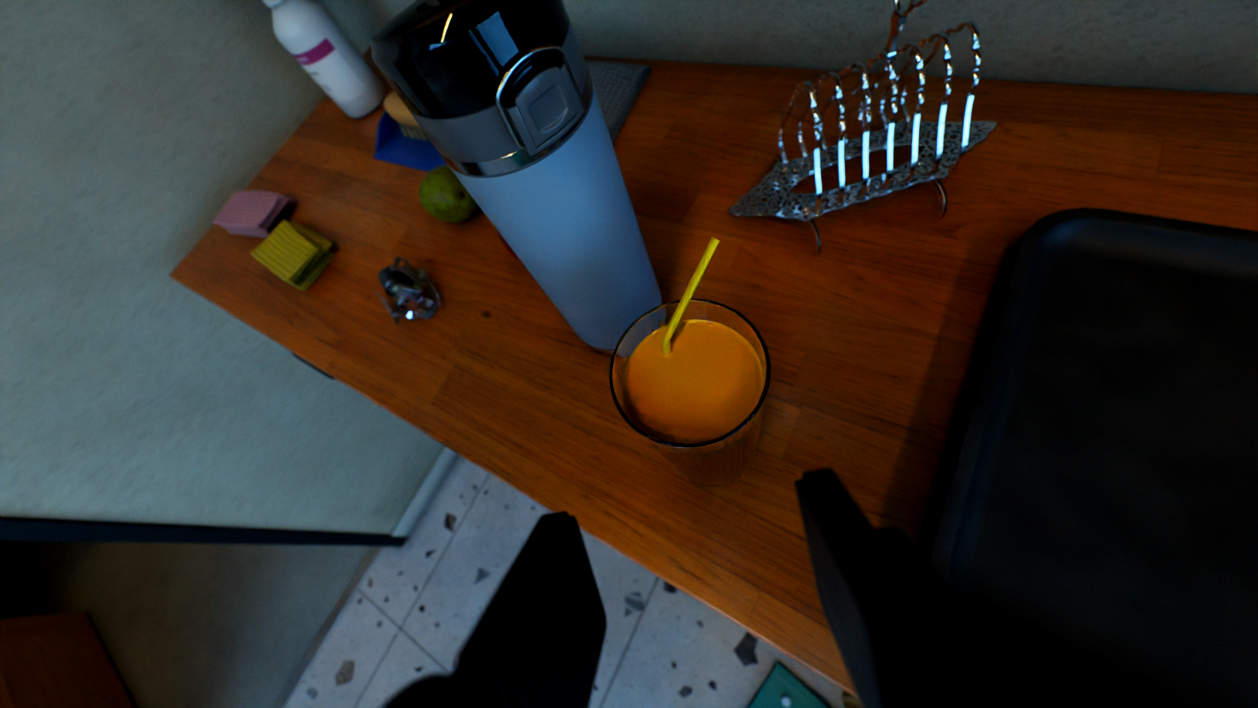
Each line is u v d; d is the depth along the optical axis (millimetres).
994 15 340
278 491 946
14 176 527
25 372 587
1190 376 242
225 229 623
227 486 854
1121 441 239
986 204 331
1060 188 321
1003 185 333
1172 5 294
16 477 612
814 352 322
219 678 1324
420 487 1318
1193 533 217
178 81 615
